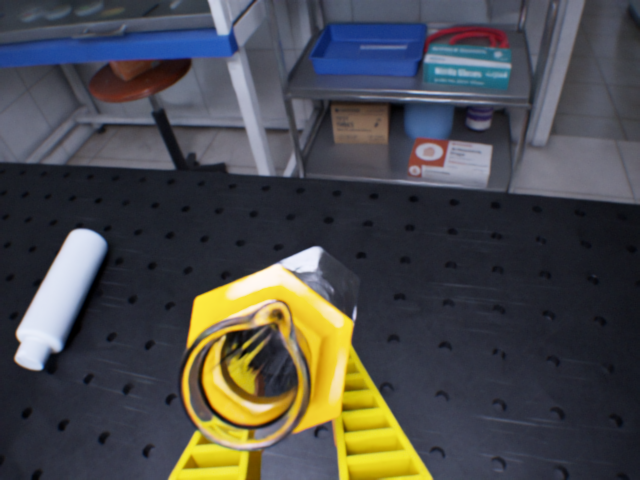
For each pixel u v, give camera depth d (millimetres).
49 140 1963
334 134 1618
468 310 441
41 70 1924
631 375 374
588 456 336
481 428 363
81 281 486
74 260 490
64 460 382
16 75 1801
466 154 1437
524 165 1728
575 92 2035
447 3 1482
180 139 2139
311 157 1608
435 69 1204
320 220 550
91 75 2111
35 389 435
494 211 526
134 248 556
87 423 405
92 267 505
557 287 445
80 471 375
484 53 1200
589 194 1584
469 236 505
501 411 382
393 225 530
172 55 1060
